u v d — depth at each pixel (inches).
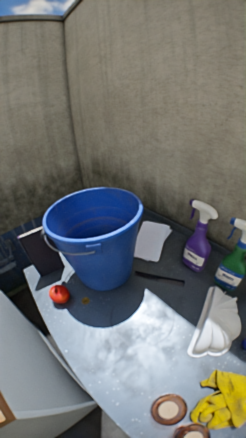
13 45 20.60
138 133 27.51
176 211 28.97
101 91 28.89
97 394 10.05
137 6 12.25
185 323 15.99
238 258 16.07
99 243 13.56
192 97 17.26
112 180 40.56
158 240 27.00
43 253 20.98
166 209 30.71
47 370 19.00
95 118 34.69
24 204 44.57
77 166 51.82
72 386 21.13
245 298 17.10
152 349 13.94
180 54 14.53
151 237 27.73
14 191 40.90
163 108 21.36
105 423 19.69
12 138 34.43
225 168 18.82
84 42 23.99
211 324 13.39
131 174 34.10
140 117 25.39
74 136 46.31
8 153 35.44
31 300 49.45
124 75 22.80
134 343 14.64
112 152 35.68
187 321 16.15
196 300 18.26
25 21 17.55
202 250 19.53
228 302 15.19
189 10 9.14
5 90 26.75
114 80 24.95
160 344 14.32
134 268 23.47
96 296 19.84
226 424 5.79
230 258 16.95
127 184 36.63
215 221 23.42
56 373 21.09
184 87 17.20
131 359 13.17
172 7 9.93
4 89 26.43
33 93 32.11
